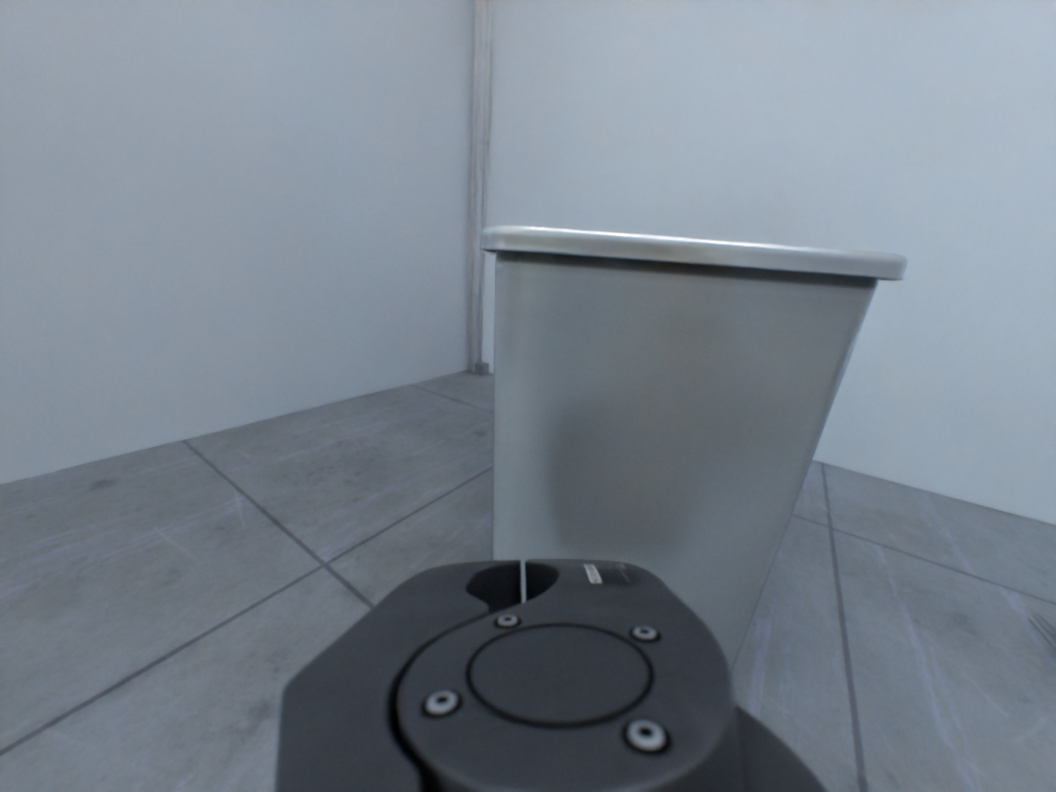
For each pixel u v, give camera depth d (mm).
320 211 650
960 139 490
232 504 432
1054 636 319
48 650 266
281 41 555
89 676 253
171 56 469
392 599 79
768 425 211
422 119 769
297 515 422
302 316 664
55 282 435
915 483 584
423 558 375
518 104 827
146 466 492
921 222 525
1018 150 466
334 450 567
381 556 374
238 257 571
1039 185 462
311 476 497
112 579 326
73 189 431
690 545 238
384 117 704
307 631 294
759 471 220
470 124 870
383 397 796
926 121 503
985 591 386
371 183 712
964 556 437
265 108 557
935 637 329
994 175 480
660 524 234
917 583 390
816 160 573
